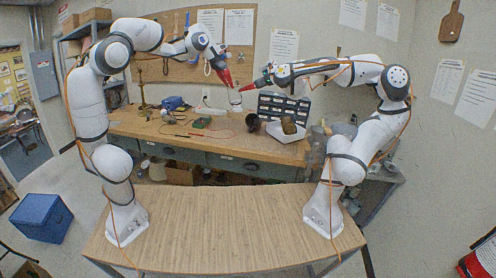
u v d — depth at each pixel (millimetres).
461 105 396
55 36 1313
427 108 668
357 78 465
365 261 1003
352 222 656
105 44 283
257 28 1044
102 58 291
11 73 2227
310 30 966
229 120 1206
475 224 253
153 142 1019
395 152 1001
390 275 675
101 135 406
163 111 1209
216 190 832
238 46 1117
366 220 1130
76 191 1463
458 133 423
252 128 1086
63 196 1342
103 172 388
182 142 916
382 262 812
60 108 1905
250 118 1082
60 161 1874
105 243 487
